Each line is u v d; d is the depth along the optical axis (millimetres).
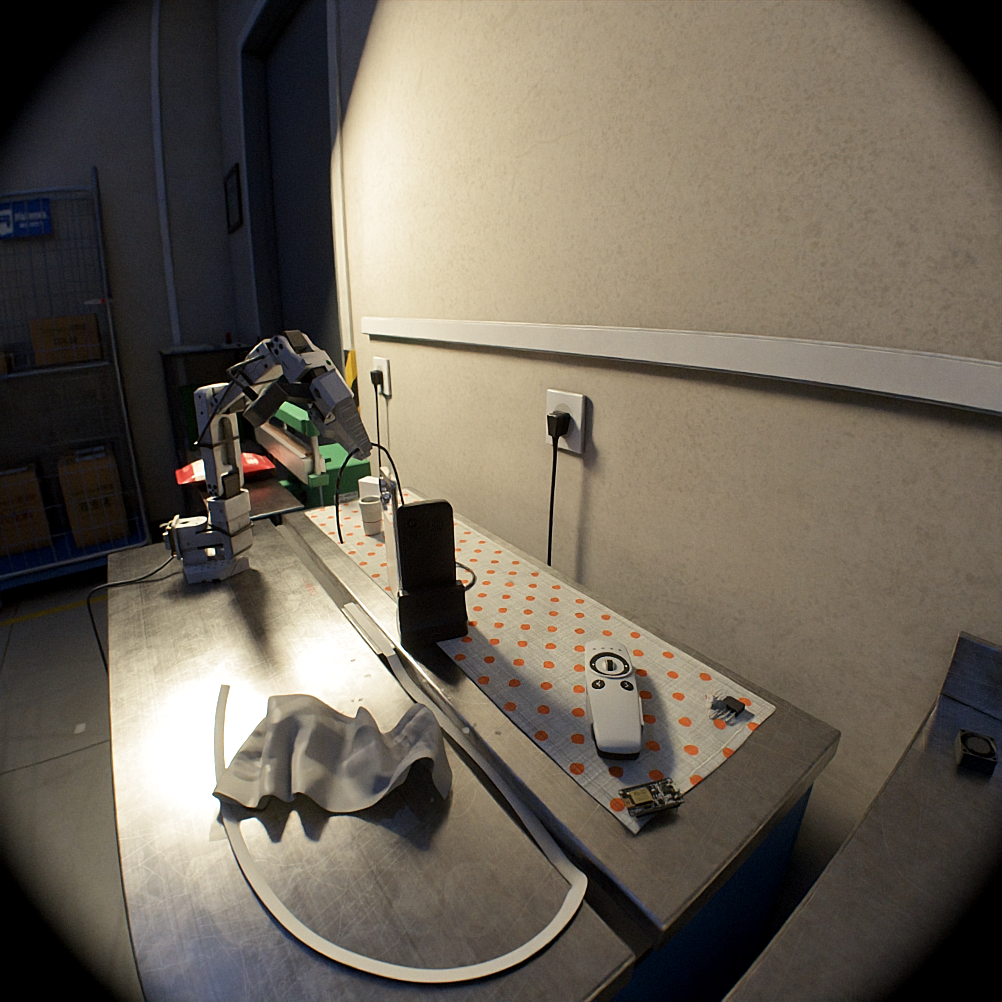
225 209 2683
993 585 417
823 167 472
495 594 723
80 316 2202
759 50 491
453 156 953
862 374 467
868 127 430
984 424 406
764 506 593
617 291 709
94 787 1288
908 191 417
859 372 469
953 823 325
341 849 376
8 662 1748
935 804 343
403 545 587
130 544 2357
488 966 300
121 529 2410
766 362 542
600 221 709
